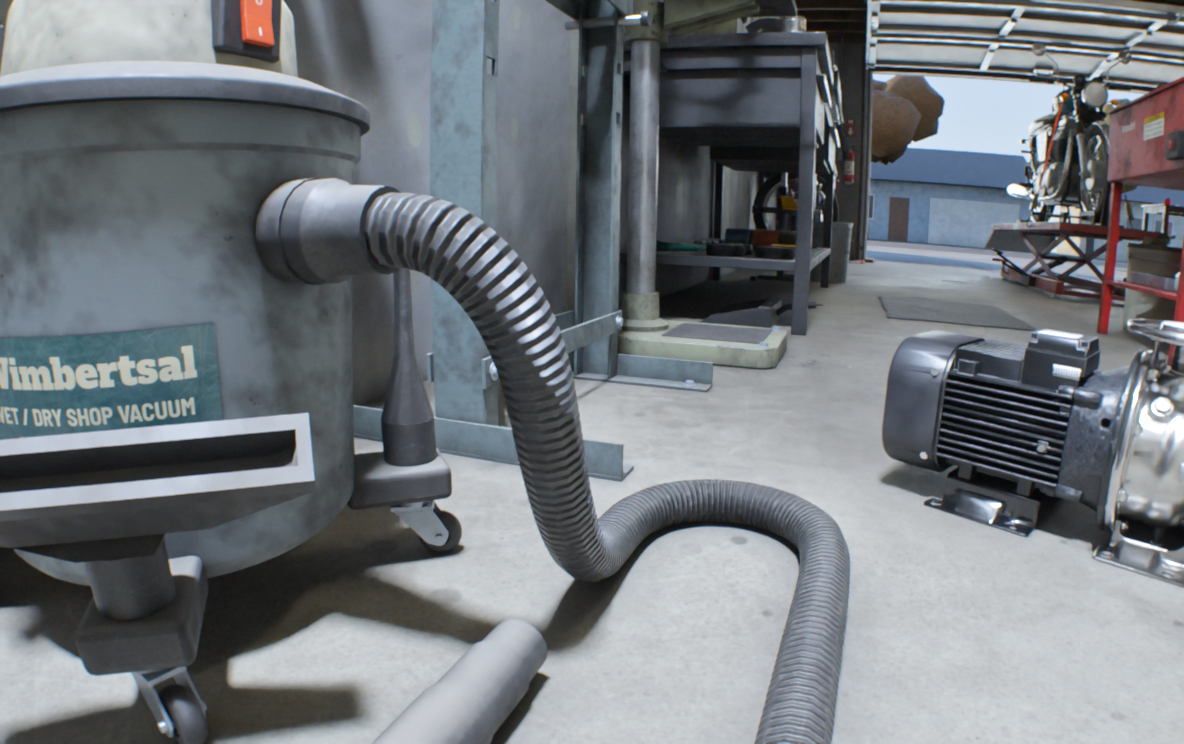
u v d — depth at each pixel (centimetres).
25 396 35.6
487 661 41.3
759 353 152.0
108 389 36.8
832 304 287.5
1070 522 71.3
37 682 39.3
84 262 34.6
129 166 34.5
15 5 35.5
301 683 44.4
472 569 62.9
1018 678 44.8
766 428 109.1
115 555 32.9
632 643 51.9
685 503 71.6
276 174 41.8
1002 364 71.2
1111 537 66.7
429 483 61.1
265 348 43.7
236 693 42.3
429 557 64.8
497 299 38.9
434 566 63.0
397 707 43.0
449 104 83.9
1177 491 56.4
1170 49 475.3
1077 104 378.2
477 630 53.0
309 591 56.9
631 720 42.9
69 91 30.9
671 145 289.8
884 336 205.4
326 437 51.1
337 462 53.2
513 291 39.1
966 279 510.0
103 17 35.3
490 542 68.6
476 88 82.2
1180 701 39.2
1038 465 69.2
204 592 41.2
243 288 41.4
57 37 34.8
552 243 186.9
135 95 32.9
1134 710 39.3
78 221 33.9
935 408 75.8
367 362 118.5
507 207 161.0
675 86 202.8
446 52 82.5
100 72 32.0
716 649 51.0
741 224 476.8
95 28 35.3
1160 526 60.8
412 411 60.3
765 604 57.5
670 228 299.6
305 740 38.8
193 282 38.6
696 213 343.9
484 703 38.3
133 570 33.4
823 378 145.5
